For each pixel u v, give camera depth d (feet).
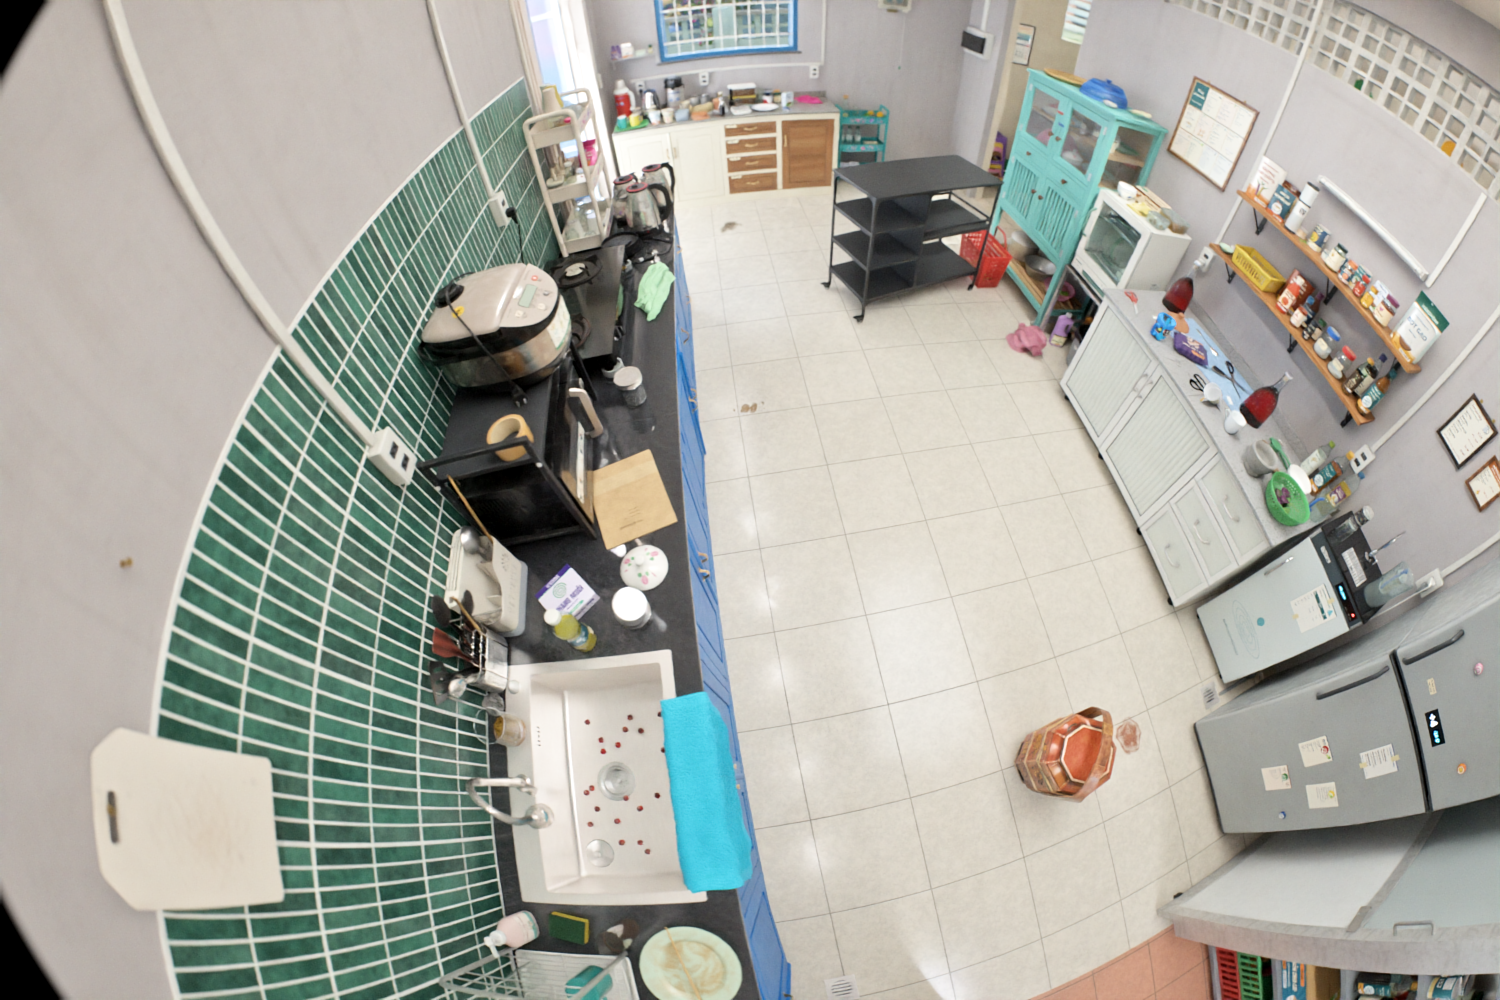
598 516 4.524
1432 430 2.849
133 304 0.700
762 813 5.482
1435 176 1.763
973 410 8.985
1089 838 5.075
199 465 1.191
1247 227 5.226
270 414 1.687
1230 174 5.113
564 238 6.945
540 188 6.169
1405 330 2.800
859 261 9.196
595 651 3.855
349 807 1.664
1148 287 7.305
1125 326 6.840
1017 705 6.185
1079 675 6.363
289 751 1.405
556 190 5.990
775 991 3.017
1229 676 5.817
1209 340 6.507
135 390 0.782
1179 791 5.250
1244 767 4.477
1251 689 5.634
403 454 2.850
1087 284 8.259
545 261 6.458
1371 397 3.533
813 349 9.773
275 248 1.605
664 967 2.487
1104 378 7.697
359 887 1.443
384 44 2.060
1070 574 7.229
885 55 11.213
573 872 3.237
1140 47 5.606
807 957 4.426
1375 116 2.221
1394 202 2.547
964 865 5.047
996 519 7.761
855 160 14.311
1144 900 4.426
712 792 3.277
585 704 4.225
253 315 1.517
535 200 5.989
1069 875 4.820
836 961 4.392
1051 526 7.690
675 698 3.646
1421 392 2.945
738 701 6.271
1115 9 5.603
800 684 6.408
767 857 5.169
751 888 3.899
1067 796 4.390
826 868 5.096
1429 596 2.933
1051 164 8.024
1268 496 4.669
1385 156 2.376
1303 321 4.530
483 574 3.744
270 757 1.264
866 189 7.906
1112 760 4.643
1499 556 1.774
